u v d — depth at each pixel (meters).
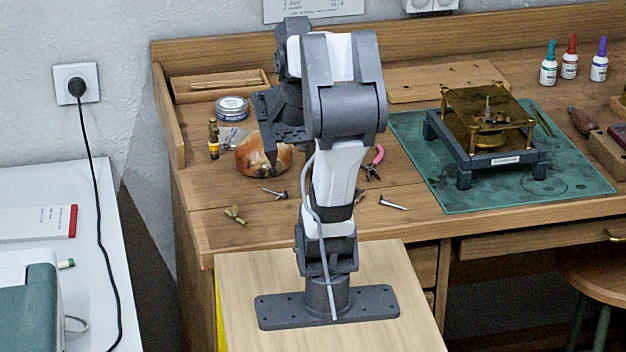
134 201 2.346
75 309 1.824
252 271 1.622
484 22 2.310
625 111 2.085
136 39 2.162
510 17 2.320
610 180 1.896
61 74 2.147
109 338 1.761
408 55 2.305
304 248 1.483
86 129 2.233
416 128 2.045
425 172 1.907
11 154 2.219
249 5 2.186
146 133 2.272
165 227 2.399
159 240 2.412
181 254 2.244
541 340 2.683
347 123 1.269
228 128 2.017
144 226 2.384
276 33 1.613
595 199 1.841
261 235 1.735
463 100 1.918
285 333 1.499
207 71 2.207
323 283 1.485
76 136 2.235
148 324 2.519
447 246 1.846
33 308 1.571
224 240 1.721
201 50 2.181
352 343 1.483
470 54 2.339
